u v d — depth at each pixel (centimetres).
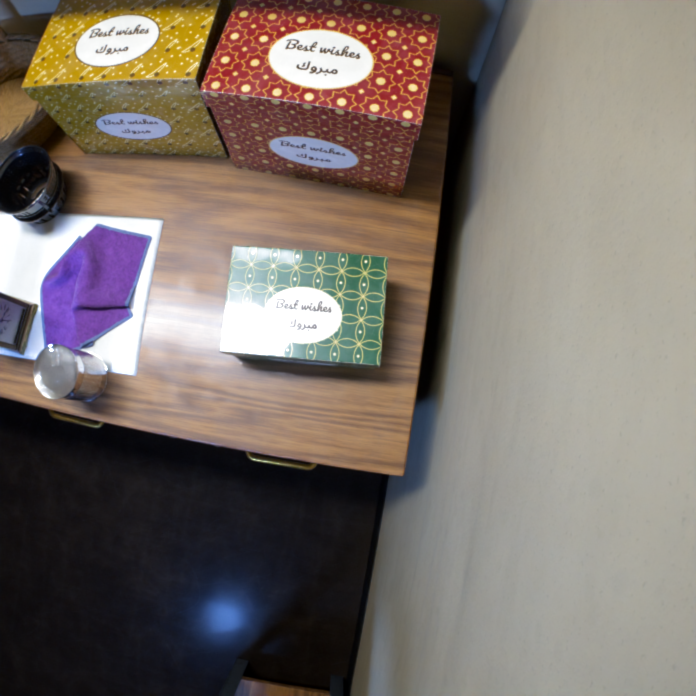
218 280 85.6
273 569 166.4
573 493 32.6
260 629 163.8
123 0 66.3
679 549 19.6
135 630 163.2
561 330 39.9
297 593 165.4
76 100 69.8
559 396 38.3
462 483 64.9
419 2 76.5
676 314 23.5
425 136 88.6
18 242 86.5
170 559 166.6
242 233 86.5
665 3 23.9
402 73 64.2
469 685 43.4
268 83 64.0
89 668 160.8
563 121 43.6
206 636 163.3
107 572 165.7
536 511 38.5
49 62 65.0
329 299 74.8
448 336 93.8
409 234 86.5
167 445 171.2
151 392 83.4
